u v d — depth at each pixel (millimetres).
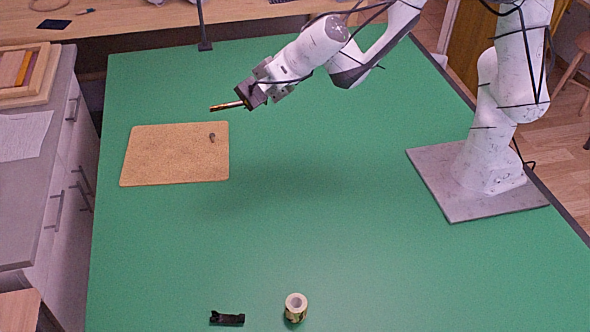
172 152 1489
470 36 3064
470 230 1263
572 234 1252
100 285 1142
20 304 1136
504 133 1218
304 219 1293
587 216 2366
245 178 1409
